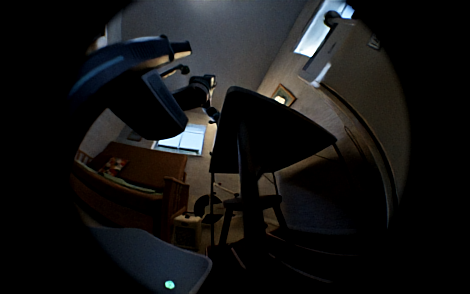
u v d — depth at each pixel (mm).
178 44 224
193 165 1453
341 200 285
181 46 247
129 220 231
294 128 260
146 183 722
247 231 63
